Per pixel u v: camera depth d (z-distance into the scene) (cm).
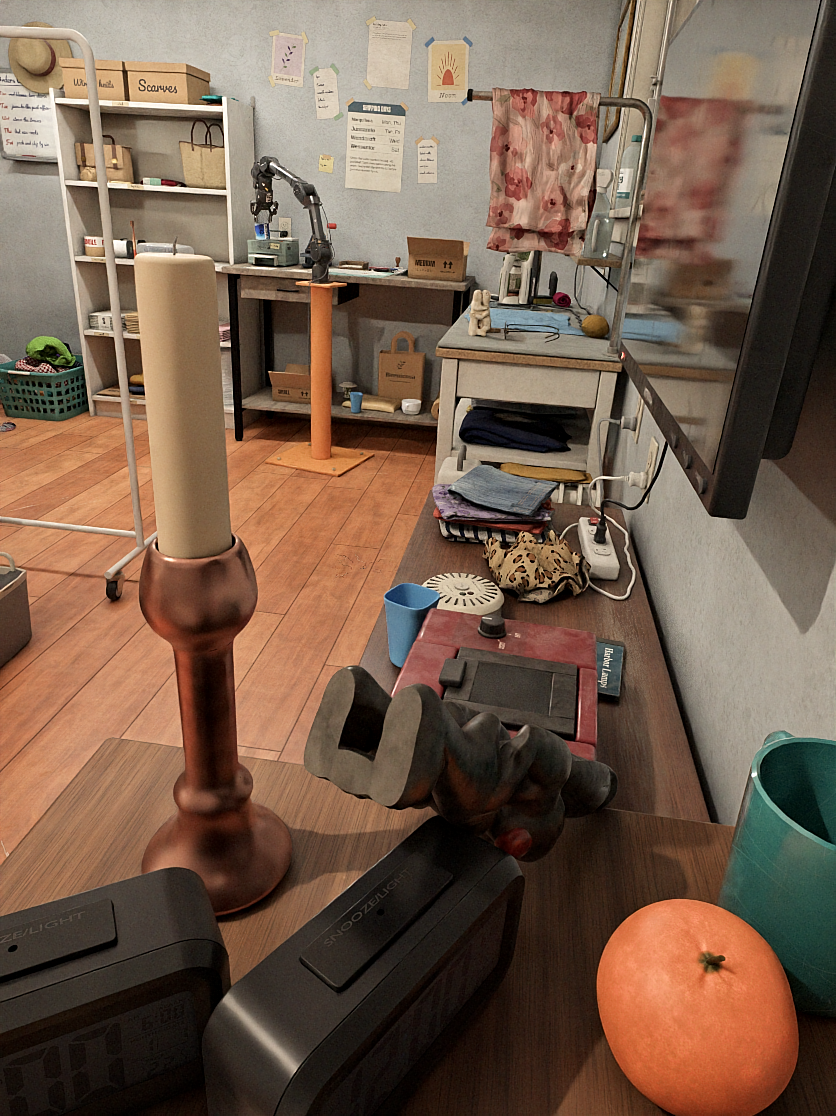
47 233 435.5
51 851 39.2
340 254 417.8
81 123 392.6
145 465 361.6
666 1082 27.1
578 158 170.9
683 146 83.6
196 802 35.5
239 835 36.8
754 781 33.0
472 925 28.4
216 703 33.8
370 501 335.1
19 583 205.5
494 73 373.3
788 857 31.1
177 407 27.9
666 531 125.4
